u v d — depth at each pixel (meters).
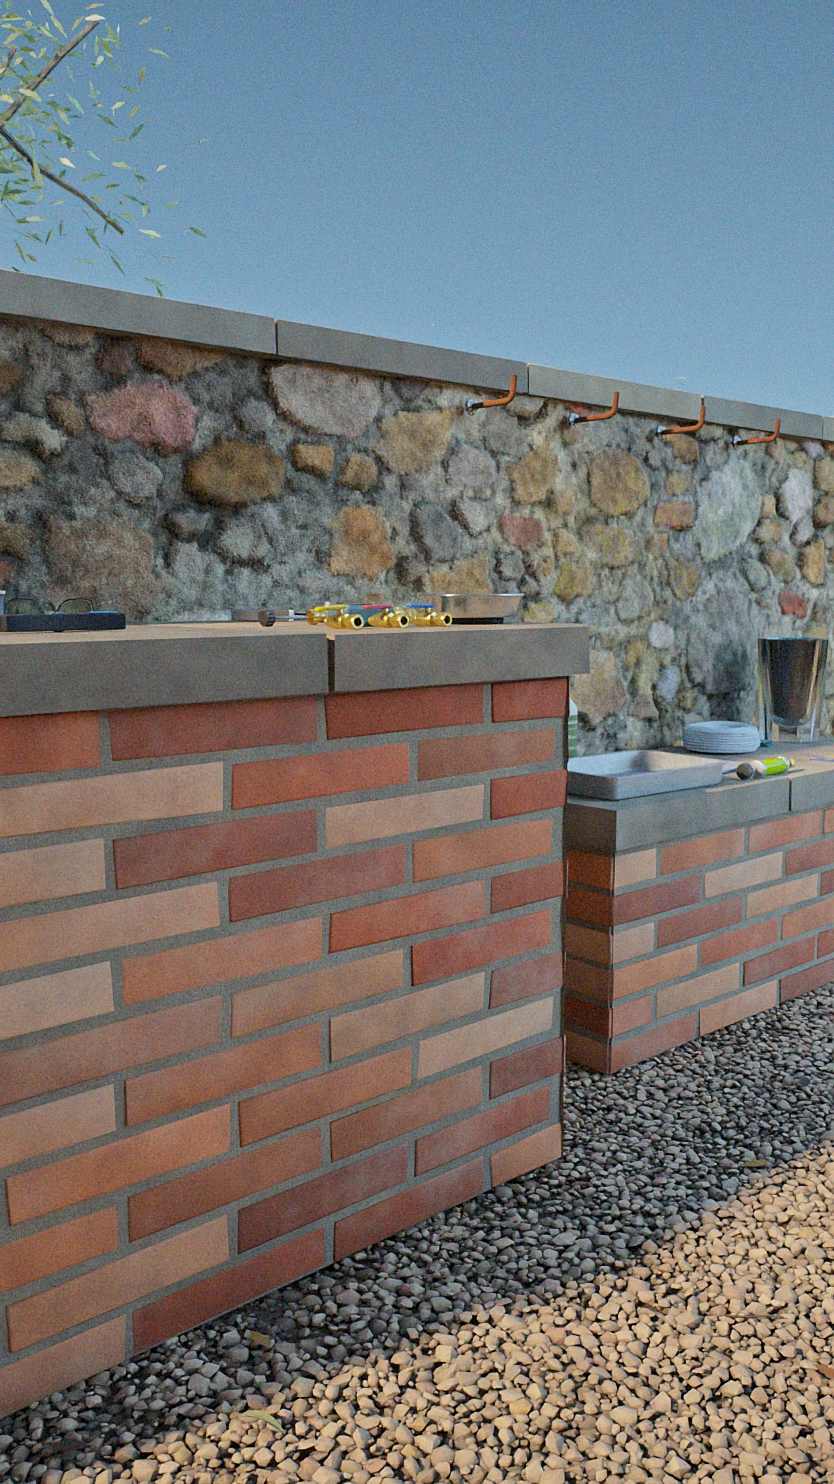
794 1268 1.540
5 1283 1.246
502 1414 1.273
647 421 2.744
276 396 2.063
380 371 2.195
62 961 1.257
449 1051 1.652
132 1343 1.358
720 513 2.960
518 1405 1.273
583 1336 1.393
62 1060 1.264
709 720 3.031
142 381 1.904
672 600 2.867
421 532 2.308
